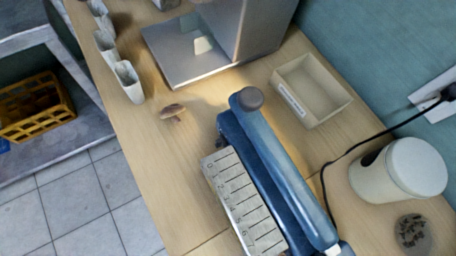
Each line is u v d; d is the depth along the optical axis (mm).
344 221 421
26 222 1098
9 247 1044
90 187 1195
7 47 502
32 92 1109
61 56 630
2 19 505
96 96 839
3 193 1139
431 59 381
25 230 1083
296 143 477
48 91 1129
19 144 1055
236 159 388
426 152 358
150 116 471
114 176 1230
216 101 500
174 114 430
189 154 446
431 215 440
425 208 445
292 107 498
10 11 517
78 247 1079
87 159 1253
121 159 1271
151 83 504
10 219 1095
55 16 1041
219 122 419
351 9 470
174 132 462
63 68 1246
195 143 457
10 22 503
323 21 545
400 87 451
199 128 470
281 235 346
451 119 392
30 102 1141
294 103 484
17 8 522
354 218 425
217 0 448
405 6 380
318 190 441
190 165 438
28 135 1072
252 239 340
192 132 465
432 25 357
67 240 1086
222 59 521
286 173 333
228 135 407
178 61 508
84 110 1156
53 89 1166
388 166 357
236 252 384
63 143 1077
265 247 337
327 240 301
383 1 408
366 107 532
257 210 357
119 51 531
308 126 481
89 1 488
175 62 506
